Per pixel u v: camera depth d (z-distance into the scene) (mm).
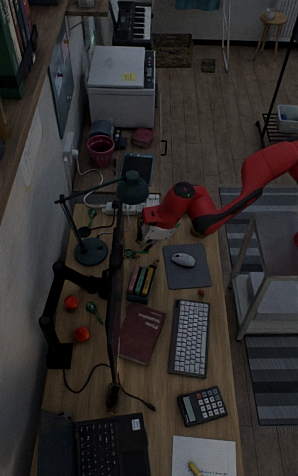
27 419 1427
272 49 4415
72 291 1717
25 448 1411
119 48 2369
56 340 1404
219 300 1707
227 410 1441
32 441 1501
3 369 1167
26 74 731
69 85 1972
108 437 1246
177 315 1646
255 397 2182
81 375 1504
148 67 2291
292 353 2335
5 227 1155
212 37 4381
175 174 3210
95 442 1237
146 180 2116
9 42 629
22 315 1338
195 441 1375
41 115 1514
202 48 4395
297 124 3220
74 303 1640
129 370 1520
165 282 1754
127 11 3069
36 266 1496
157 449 1361
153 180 2127
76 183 2101
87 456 1214
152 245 1584
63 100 1841
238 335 2310
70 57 2041
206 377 1510
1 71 655
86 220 1953
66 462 1151
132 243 1876
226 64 4174
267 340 2379
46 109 1586
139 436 1251
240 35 4360
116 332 1236
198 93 3885
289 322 2289
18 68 675
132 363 1536
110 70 2226
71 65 2010
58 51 1716
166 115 3667
